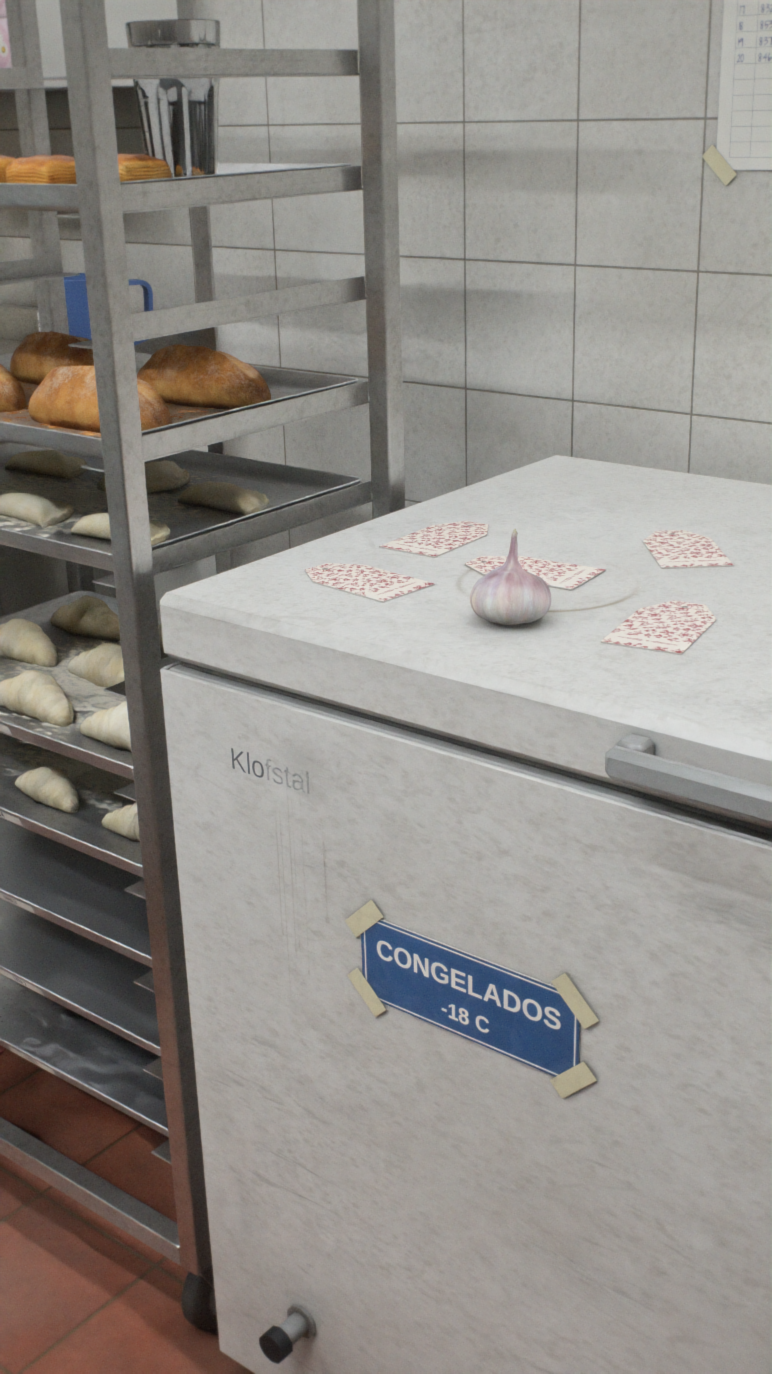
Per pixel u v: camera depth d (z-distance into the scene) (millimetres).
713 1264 1048
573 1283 1145
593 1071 1065
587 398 1693
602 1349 1147
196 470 1636
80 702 1548
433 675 1046
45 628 1771
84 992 1586
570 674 1017
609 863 998
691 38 1492
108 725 1422
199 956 1320
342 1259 1323
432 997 1144
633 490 1478
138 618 1258
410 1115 1205
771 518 1369
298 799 1174
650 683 997
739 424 1586
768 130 1470
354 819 1141
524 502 1446
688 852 955
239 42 1851
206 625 1180
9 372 1471
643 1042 1027
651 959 1000
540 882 1042
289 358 1957
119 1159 1871
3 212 2225
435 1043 1160
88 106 1110
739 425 1587
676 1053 1011
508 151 1661
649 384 1639
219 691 1195
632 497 1453
